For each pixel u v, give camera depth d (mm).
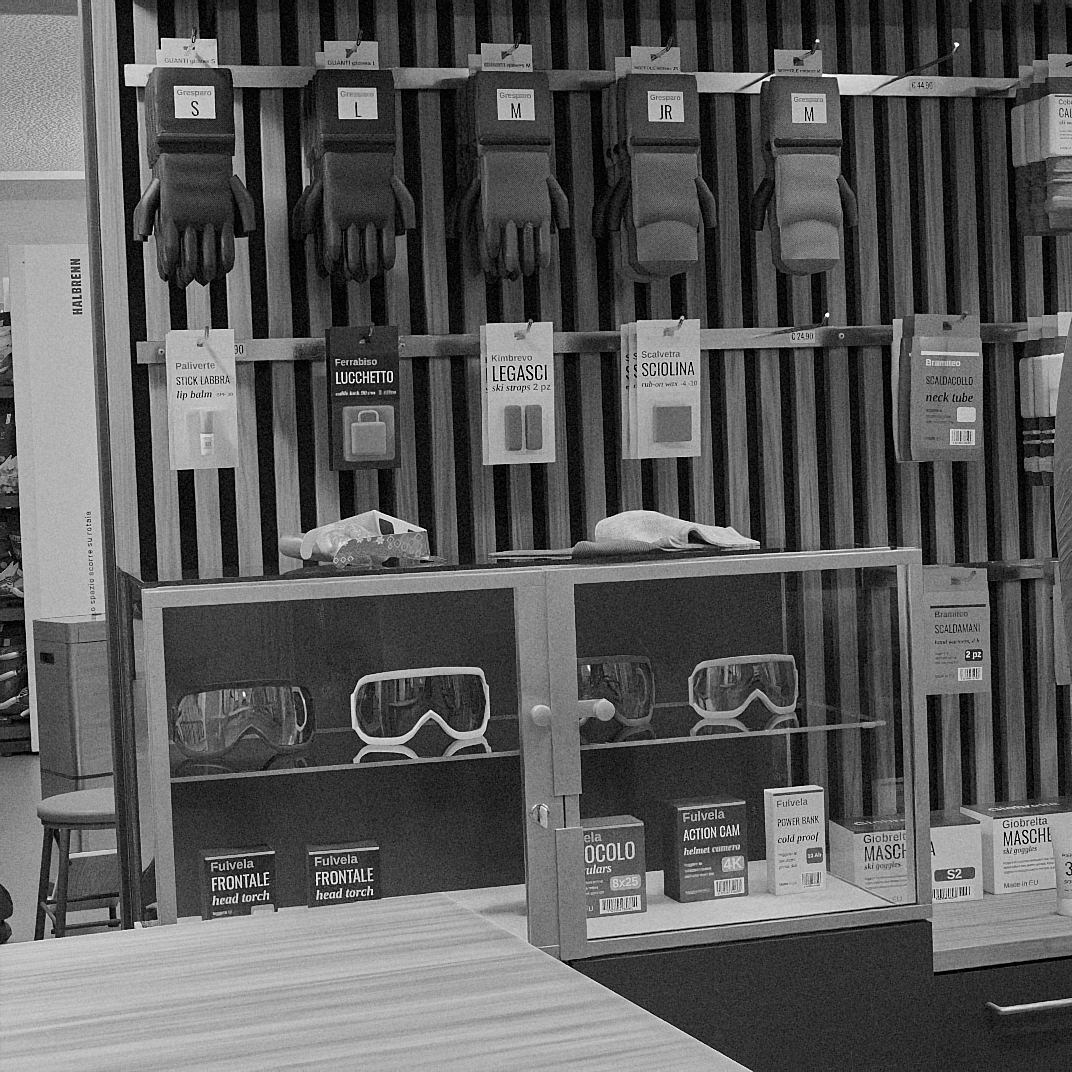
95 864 4717
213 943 1684
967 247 3028
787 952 2477
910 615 2513
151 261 2695
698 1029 2447
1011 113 2951
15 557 8466
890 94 2974
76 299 8053
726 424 2930
